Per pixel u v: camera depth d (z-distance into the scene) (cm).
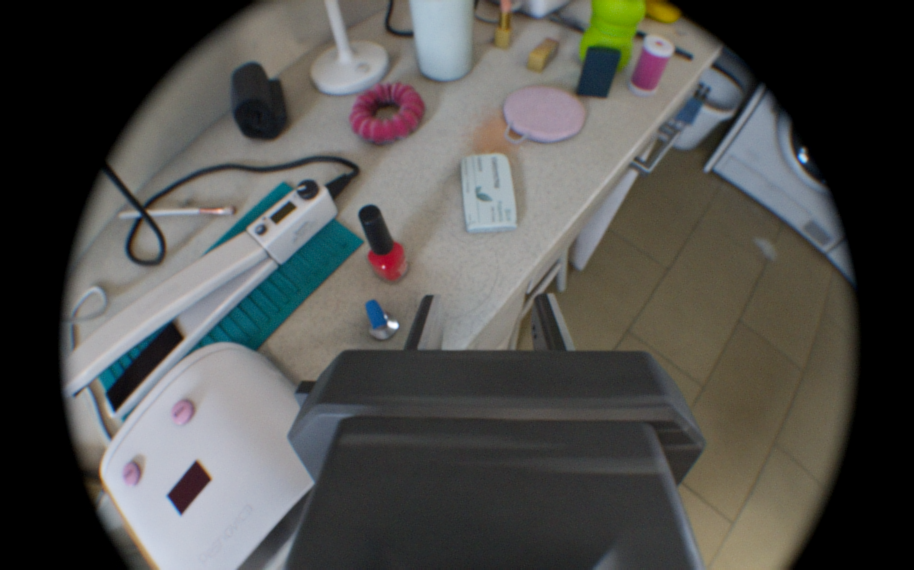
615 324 113.3
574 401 8.5
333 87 37.5
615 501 6.7
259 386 22.3
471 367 9.6
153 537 17.9
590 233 102.4
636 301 115.6
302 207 29.0
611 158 34.3
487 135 35.5
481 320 29.2
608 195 46.7
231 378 21.7
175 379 20.8
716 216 125.8
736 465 98.0
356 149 35.6
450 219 32.4
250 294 30.3
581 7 44.4
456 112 36.9
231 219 33.4
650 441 7.7
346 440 8.2
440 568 5.7
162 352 27.1
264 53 37.9
